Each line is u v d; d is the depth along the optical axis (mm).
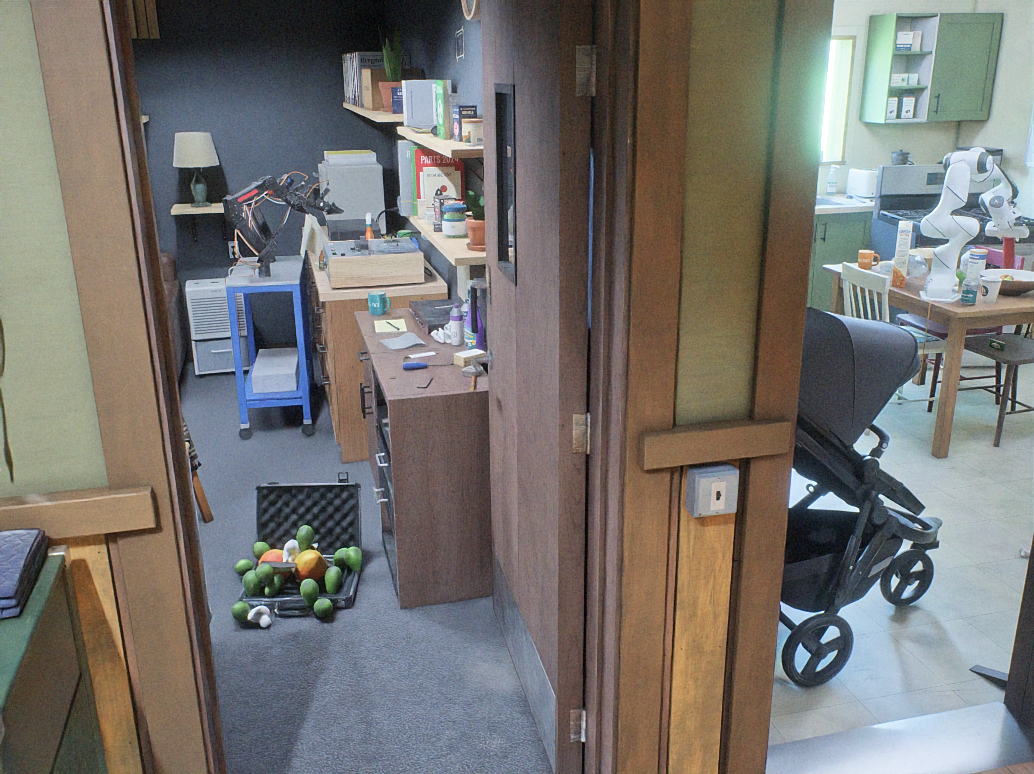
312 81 5950
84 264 1634
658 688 2230
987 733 2718
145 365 1711
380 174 5714
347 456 4644
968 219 4464
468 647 3162
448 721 2806
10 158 1574
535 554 2573
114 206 1617
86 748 1738
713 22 1797
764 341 2014
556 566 2339
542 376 2326
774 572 2211
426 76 4667
